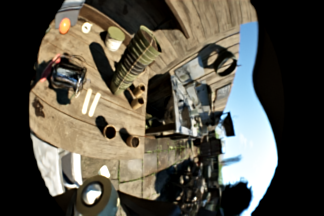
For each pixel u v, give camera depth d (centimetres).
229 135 214.3
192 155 352.0
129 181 84.2
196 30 35.7
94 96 24.0
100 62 28.1
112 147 25.6
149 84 102.5
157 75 88.6
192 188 108.4
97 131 22.4
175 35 41.8
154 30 39.0
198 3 19.2
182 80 93.3
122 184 74.7
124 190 72.6
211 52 54.3
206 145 338.0
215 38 40.9
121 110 33.9
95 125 22.7
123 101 35.9
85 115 19.6
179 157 225.1
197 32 36.7
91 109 22.0
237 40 30.5
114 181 68.3
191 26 34.1
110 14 24.2
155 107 164.7
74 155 35.0
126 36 38.8
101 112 25.5
